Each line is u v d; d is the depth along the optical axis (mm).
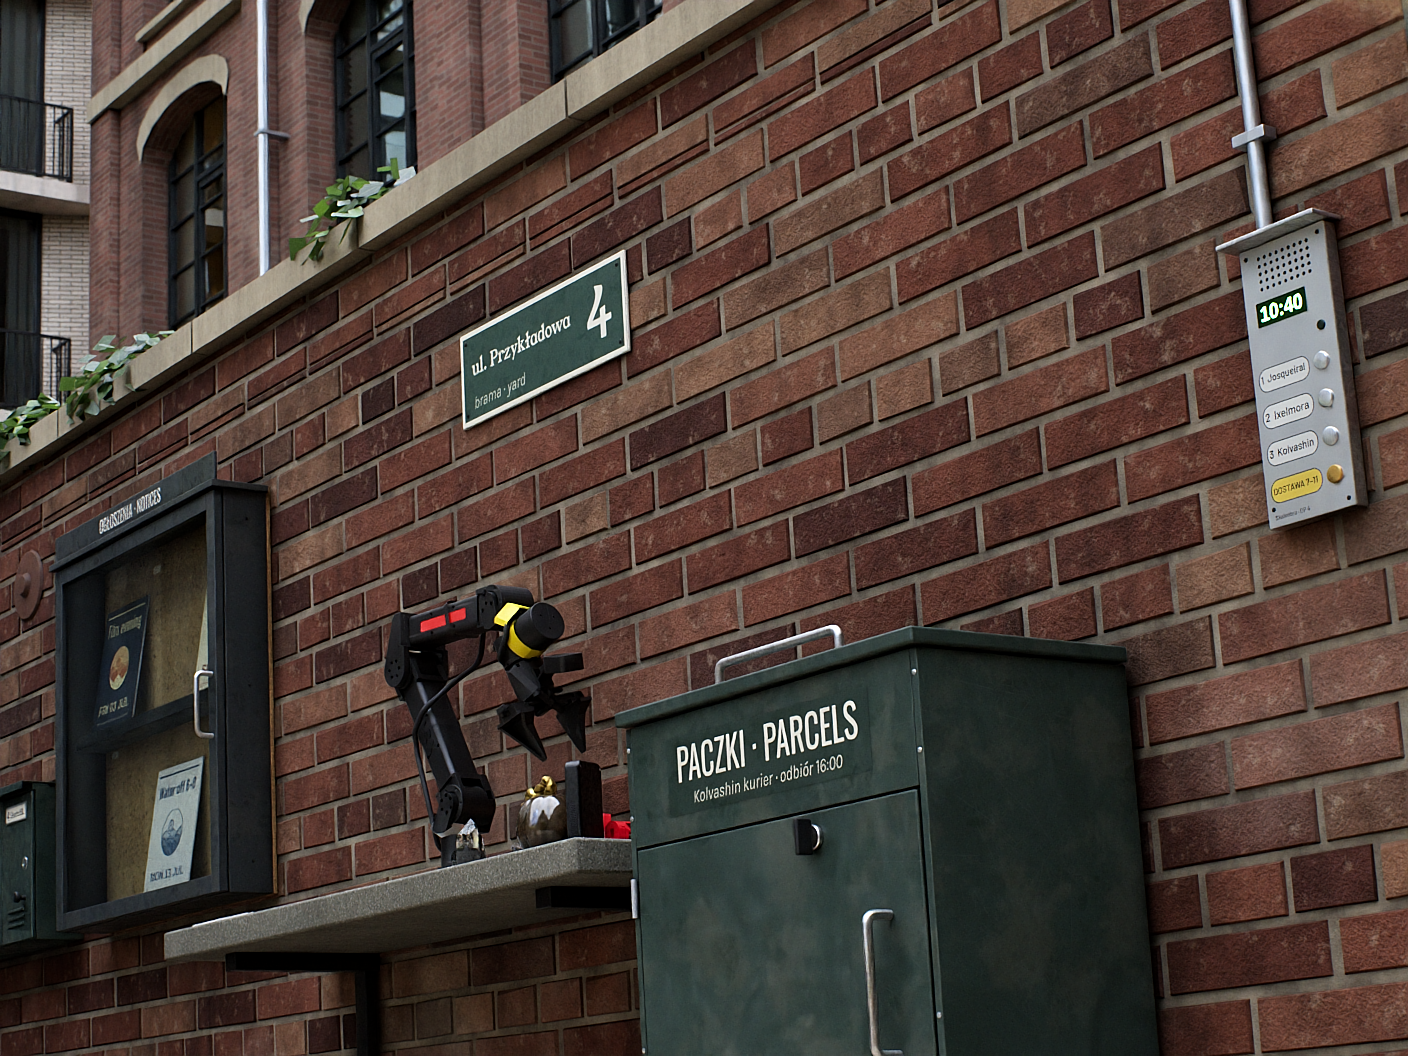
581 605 4179
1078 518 3292
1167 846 3111
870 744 3025
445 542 4540
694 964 3253
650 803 3366
